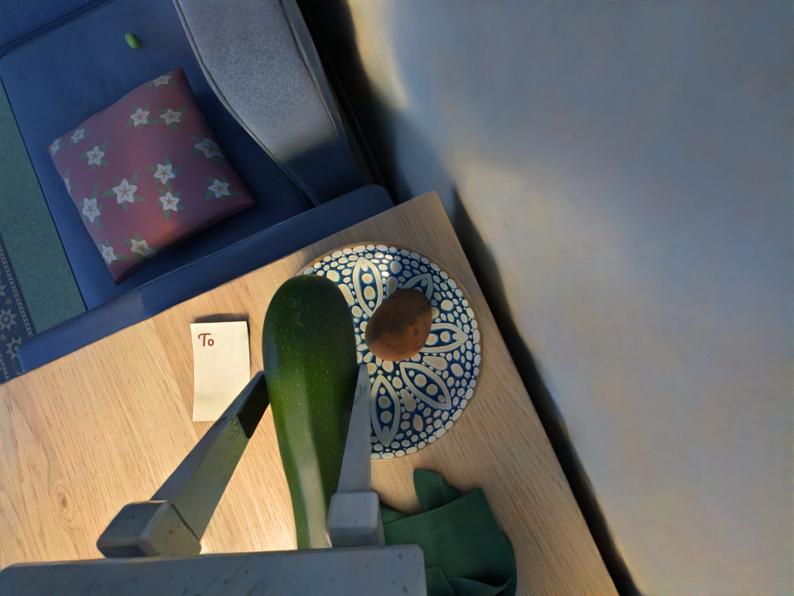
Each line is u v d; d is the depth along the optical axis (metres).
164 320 0.286
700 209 0.084
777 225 0.069
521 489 0.263
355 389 0.138
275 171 0.706
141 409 0.284
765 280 0.076
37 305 1.192
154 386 0.284
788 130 0.061
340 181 0.544
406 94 0.315
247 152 0.710
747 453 0.102
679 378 0.117
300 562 0.067
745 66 0.063
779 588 0.114
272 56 0.289
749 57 0.062
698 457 0.126
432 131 0.283
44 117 0.738
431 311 0.257
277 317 0.133
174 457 0.281
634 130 0.093
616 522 0.250
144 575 0.066
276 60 0.292
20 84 0.748
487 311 0.270
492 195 0.214
